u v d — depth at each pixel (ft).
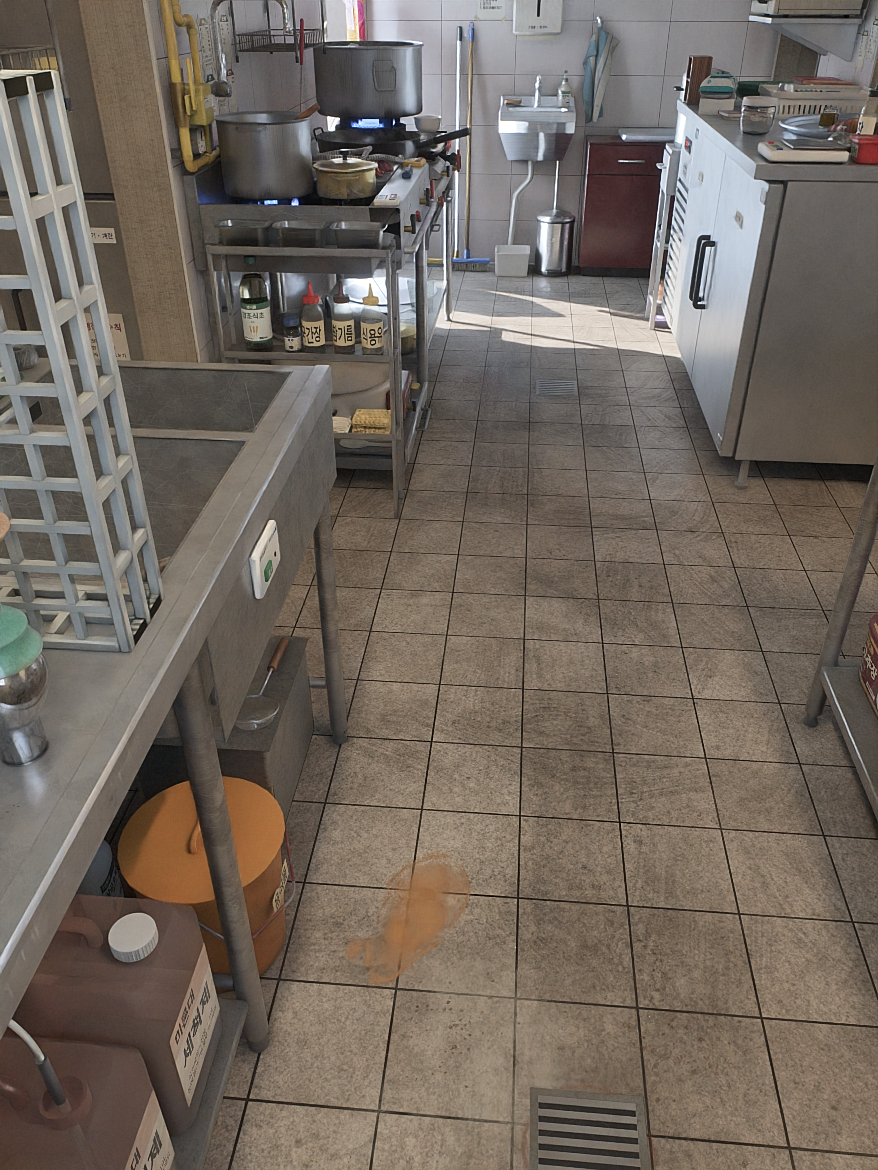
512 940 5.269
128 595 3.207
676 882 5.611
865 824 5.999
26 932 2.115
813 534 9.169
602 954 5.193
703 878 5.636
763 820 6.028
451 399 12.153
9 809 2.413
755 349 9.055
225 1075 4.130
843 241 8.427
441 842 5.871
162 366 5.217
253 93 10.142
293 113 8.669
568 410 11.840
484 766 6.443
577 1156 4.290
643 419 11.596
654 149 15.890
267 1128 4.402
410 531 9.215
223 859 3.887
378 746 6.612
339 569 8.615
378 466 9.734
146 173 7.845
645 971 5.104
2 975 2.020
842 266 8.547
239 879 4.032
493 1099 4.517
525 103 16.439
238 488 3.953
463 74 16.318
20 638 2.351
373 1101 4.509
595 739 6.674
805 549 8.925
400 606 8.102
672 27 15.660
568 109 15.970
